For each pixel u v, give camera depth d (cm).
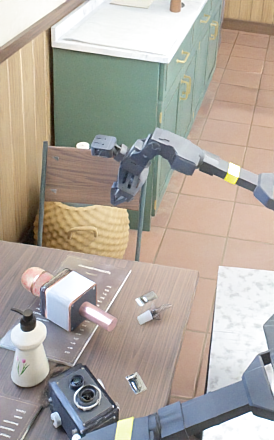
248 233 295.6
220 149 366.5
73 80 258.9
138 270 157.4
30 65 239.5
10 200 238.9
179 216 301.3
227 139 378.8
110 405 112.8
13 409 117.2
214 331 147.9
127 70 254.9
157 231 288.6
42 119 260.1
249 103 430.3
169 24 285.6
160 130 130.3
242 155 363.1
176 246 280.6
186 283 155.2
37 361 121.3
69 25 263.8
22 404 118.4
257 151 369.6
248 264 275.1
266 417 86.0
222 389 89.3
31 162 254.8
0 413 116.2
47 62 256.3
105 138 131.8
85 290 135.9
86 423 109.1
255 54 521.5
